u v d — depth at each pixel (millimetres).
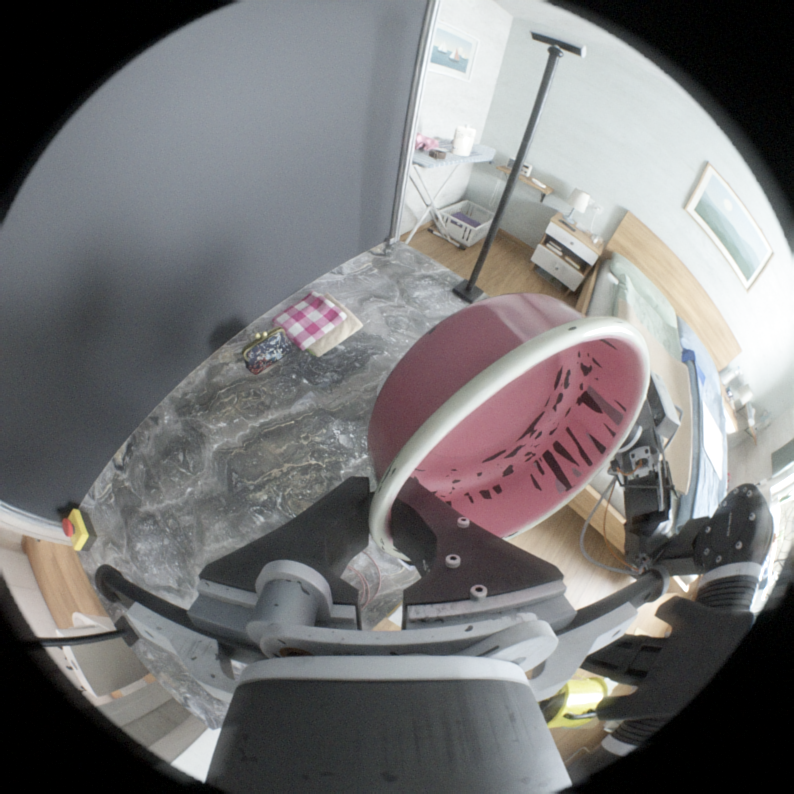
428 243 2039
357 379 520
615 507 861
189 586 317
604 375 137
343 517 94
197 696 193
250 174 299
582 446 165
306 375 513
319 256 574
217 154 228
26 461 142
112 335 276
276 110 226
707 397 1000
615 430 138
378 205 582
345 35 132
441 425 74
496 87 1068
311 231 500
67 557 637
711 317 1089
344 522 95
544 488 180
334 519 89
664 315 1279
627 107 494
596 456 153
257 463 434
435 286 653
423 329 588
